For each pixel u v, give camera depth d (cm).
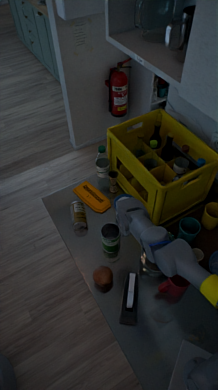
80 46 199.7
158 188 92.3
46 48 331.6
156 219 106.0
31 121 305.7
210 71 53.2
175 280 97.2
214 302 46.2
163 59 73.3
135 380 149.0
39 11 296.0
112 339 162.3
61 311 173.4
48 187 241.4
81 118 247.6
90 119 254.1
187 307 91.6
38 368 153.9
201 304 92.0
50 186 242.1
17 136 289.2
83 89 227.1
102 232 102.2
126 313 85.2
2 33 476.5
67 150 272.2
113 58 221.5
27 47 410.7
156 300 93.4
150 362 81.7
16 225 216.6
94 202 119.4
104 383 148.5
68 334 164.7
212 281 47.3
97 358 156.2
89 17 188.7
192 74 57.8
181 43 68.6
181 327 87.7
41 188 240.9
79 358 156.4
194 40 53.5
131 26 86.7
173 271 55.0
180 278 97.6
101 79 229.6
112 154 119.2
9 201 232.6
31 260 196.8
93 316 171.0
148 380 78.9
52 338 163.5
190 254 55.1
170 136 112.6
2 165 261.4
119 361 154.9
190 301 92.8
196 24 51.5
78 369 153.0
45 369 153.4
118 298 94.2
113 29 84.2
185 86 61.2
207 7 48.0
